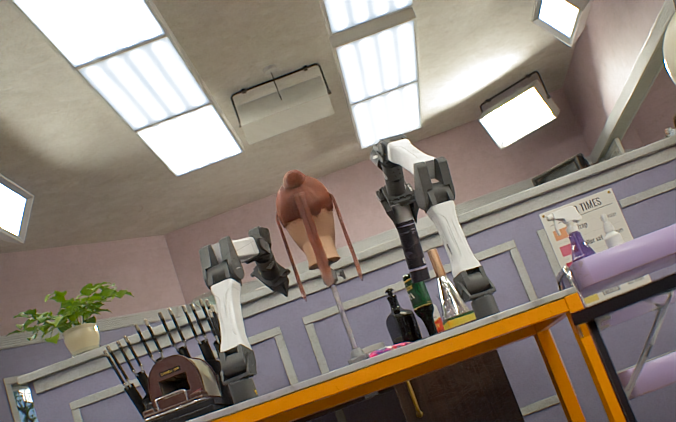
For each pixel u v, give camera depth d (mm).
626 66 7868
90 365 3484
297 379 3417
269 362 3443
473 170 10001
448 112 9606
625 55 7794
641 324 3368
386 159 2948
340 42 7105
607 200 3473
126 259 9728
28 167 7414
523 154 9996
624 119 8602
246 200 9998
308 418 3121
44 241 9059
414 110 8952
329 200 2991
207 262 2746
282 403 2389
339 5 6518
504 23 8000
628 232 3442
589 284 2793
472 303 2664
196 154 8117
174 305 9844
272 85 7568
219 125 7715
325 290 3484
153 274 9844
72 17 5523
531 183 9894
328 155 9570
